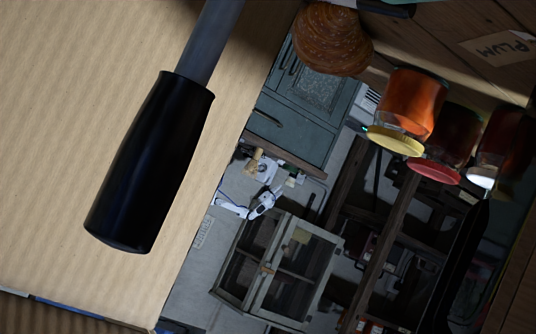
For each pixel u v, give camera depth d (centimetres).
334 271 341.9
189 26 39.6
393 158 349.8
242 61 41.9
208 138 41.5
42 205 36.9
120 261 39.9
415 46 70.0
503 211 60.9
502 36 58.5
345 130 330.1
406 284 364.2
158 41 38.7
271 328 326.9
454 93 79.5
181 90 19.0
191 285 299.2
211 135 41.6
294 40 72.5
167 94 19.0
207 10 19.6
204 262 300.8
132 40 37.9
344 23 66.2
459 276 63.0
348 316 292.8
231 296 293.3
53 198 37.2
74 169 37.5
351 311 292.7
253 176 277.2
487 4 54.1
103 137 38.0
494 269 57.9
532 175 59.1
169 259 41.6
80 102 37.0
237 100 42.2
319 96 264.5
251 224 302.3
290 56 249.7
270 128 254.7
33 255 37.1
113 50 37.5
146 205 18.8
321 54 70.0
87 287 39.1
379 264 293.6
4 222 36.0
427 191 317.2
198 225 42.3
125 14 37.5
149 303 41.3
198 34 19.5
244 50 41.8
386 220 303.8
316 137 266.7
